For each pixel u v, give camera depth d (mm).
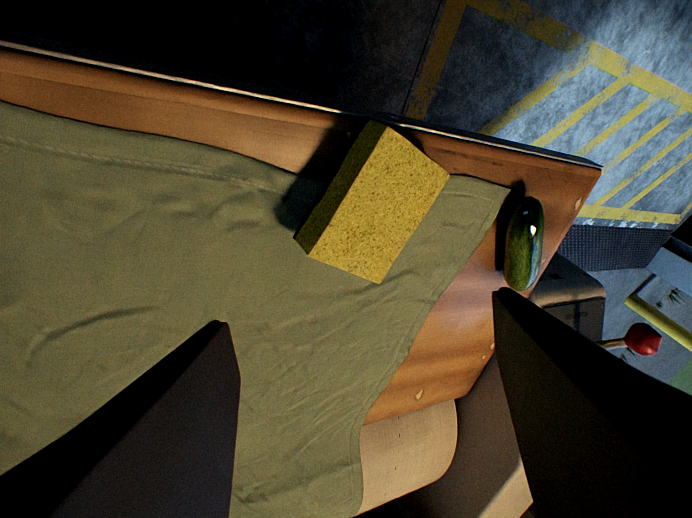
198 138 190
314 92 1030
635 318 3890
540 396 51
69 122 162
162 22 912
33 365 211
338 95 1211
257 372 298
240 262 239
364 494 426
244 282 248
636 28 1672
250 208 222
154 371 53
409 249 304
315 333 305
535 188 340
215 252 227
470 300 388
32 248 181
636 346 415
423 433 463
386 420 441
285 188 225
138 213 195
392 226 243
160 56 808
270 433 349
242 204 218
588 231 2443
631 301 3417
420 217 252
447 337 405
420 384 433
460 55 1337
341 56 1151
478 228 330
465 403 519
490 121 1565
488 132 1591
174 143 185
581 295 492
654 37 1758
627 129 2049
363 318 323
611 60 1705
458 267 347
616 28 1616
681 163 2551
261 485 357
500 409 476
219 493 59
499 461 477
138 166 183
